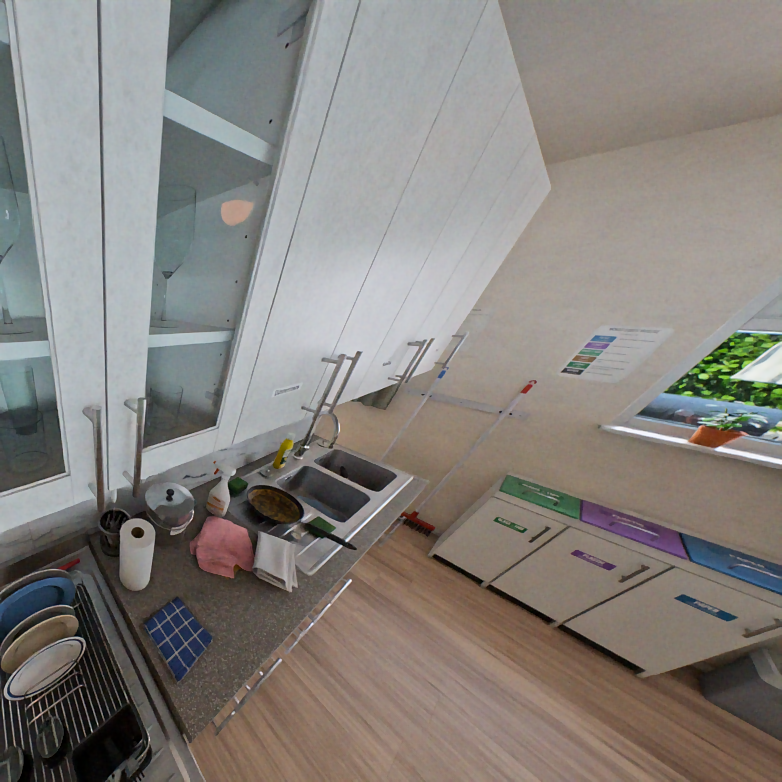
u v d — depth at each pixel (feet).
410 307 2.416
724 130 3.565
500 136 1.810
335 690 4.156
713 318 3.864
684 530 4.300
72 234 0.745
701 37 2.430
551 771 3.485
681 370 4.245
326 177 1.147
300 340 1.663
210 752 3.553
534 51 2.396
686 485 4.283
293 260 1.283
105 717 1.971
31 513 1.147
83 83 0.616
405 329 2.625
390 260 1.800
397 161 1.352
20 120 0.600
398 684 4.243
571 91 3.071
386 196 1.440
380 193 1.400
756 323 3.770
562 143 4.033
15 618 2.188
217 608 2.551
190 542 3.227
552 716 3.956
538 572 5.004
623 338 4.432
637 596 4.222
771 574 3.474
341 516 4.462
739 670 4.052
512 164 2.137
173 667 2.107
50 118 0.614
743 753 3.673
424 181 1.570
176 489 3.177
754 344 9.961
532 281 5.018
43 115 0.606
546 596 4.990
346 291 1.683
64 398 0.972
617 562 4.300
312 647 4.667
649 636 4.214
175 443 1.468
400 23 0.988
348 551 3.179
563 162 4.517
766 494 3.839
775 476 3.769
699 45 2.503
